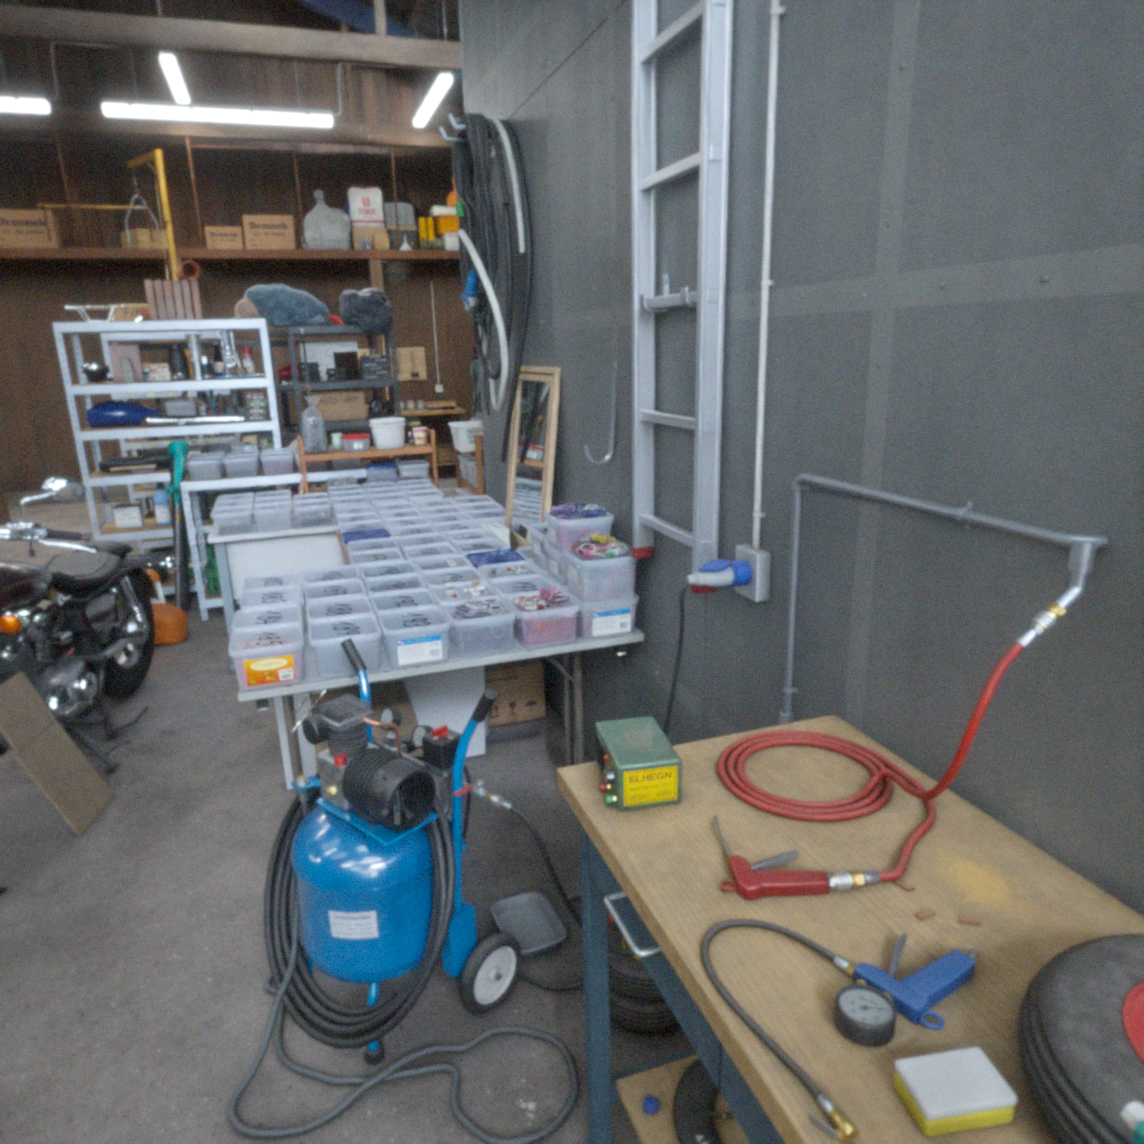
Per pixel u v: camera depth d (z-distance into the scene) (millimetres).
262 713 3825
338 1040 1884
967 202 1232
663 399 2299
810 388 1652
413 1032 2020
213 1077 1911
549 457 3174
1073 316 1090
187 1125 1794
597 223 2605
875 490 1450
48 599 3337
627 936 1199
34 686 3144
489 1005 2059
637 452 2351
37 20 5475
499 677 3578
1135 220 998
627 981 1973
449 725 3270
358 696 2963
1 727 2784
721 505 2054
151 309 5071
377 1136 1756
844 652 1646
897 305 1394
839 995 921
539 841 1860
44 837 2888
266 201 9442
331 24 9209
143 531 5360
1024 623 1222
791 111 1607
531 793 3076
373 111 9562
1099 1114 716
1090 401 1081
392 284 10105
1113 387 1049
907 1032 908
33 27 5477
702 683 2272
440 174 9964
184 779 3253
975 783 1352
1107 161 1022
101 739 3614
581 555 2507
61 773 2937
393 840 1785
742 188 1801
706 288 1889
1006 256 1178
